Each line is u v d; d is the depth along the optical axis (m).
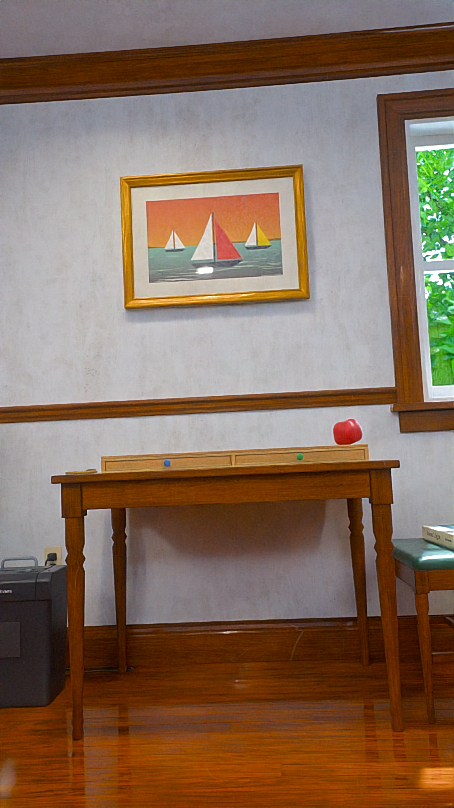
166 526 2.485
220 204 2.566
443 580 1.837
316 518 2.457
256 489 1.823
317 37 2.527
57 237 2.616
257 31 2.492
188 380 2.533
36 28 2.427
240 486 1.827
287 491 1.818
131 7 2.337
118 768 1.619
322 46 2.548
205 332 2.547
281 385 2.511
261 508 2.472
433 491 2.442
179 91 2.635
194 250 2.555
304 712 1.912
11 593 2.086
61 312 2.586
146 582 2.470
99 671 2.369
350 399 2.476
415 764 1.572
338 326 2.520
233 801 1.438
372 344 2.506
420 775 1.519
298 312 2.534
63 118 2.660
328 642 2.396
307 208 2.570
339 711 1.909
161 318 2.562
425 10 2.430
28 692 2.069
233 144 2.611
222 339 2.540
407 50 2.556
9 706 2.069
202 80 2.619
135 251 2.568
